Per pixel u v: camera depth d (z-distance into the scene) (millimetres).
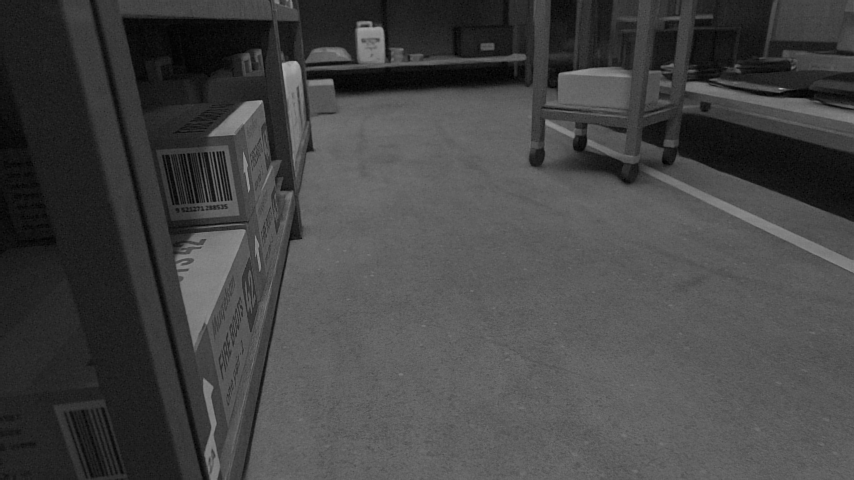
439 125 2840
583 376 840
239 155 751
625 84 1743
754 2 3142
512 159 2117
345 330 990
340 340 959
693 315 995
